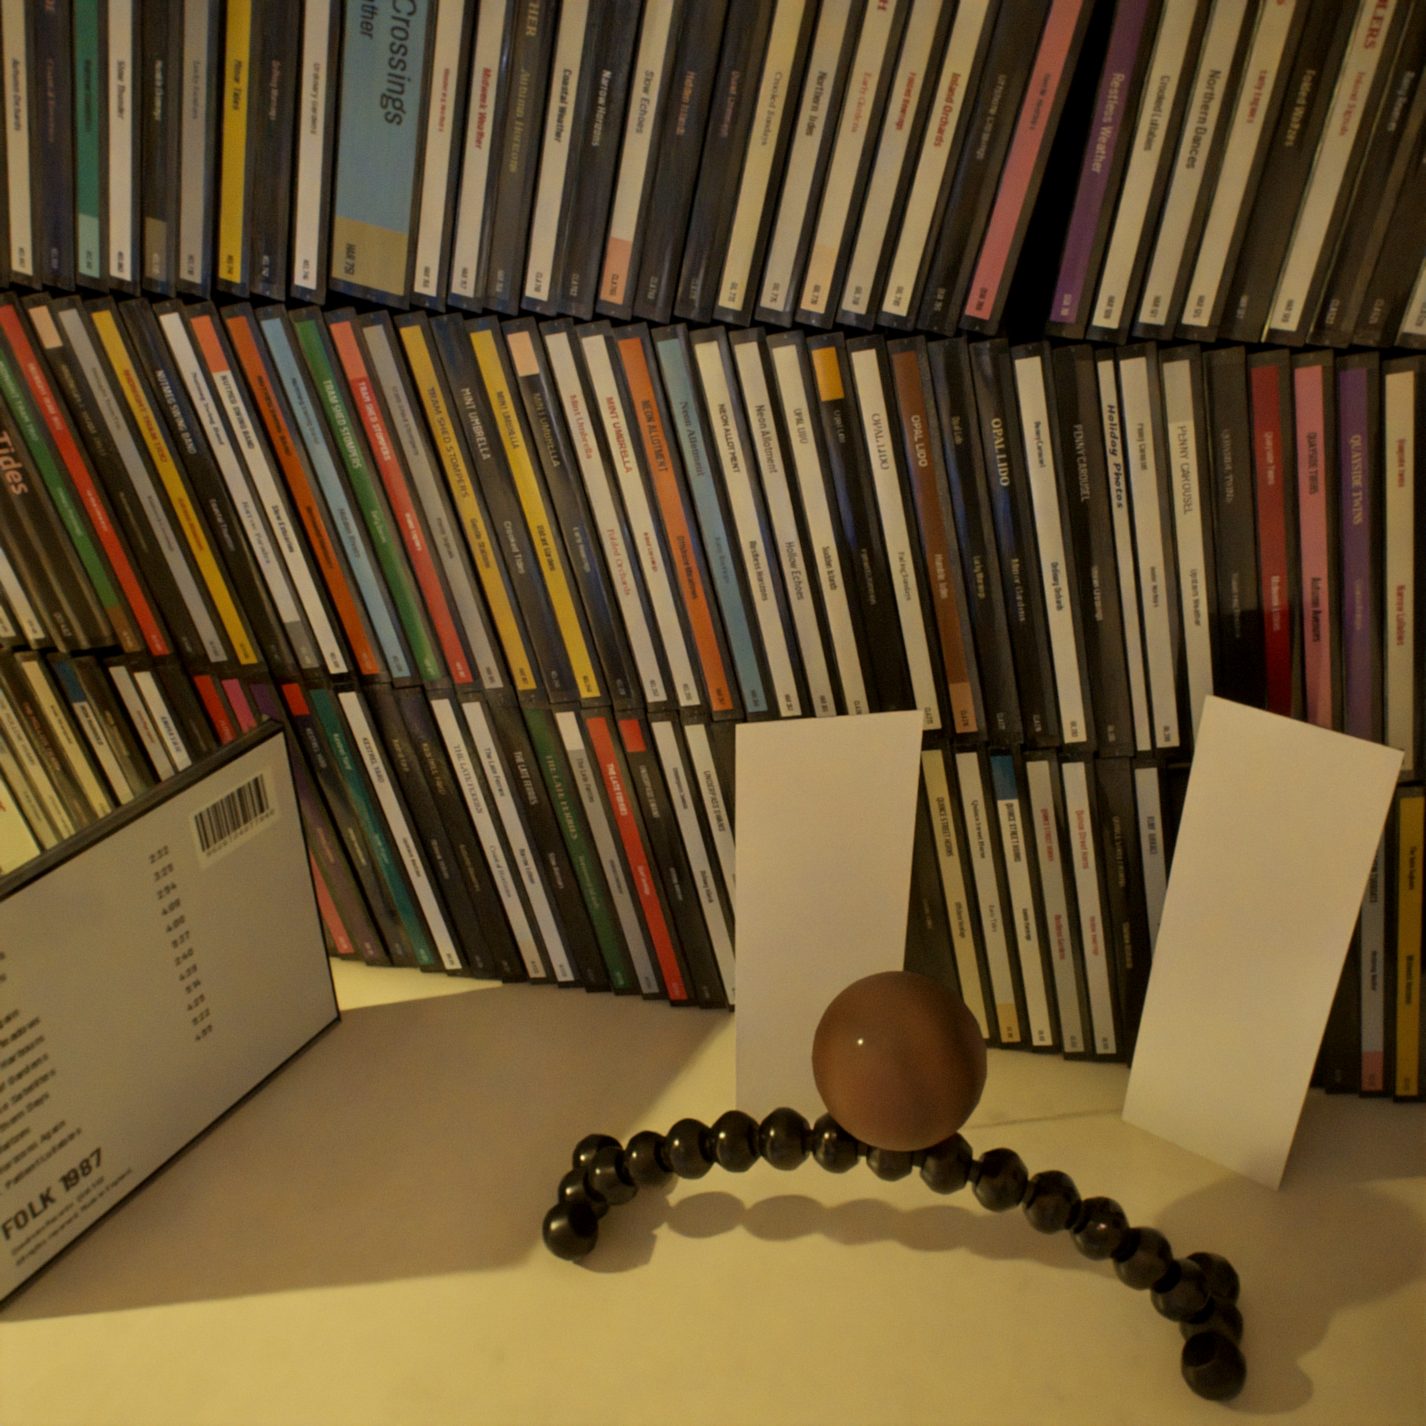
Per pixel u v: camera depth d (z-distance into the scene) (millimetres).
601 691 436
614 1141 427
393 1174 436
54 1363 381
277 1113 458
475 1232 417
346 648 448
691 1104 460
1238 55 316
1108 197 338
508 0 343
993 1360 380
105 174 385
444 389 396
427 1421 366
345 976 515
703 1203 426
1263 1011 404
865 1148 374
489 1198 428
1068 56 325
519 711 449
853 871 390
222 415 415
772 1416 366
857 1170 436
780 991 409
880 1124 340
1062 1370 377
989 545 388
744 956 400
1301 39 314
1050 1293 398
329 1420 366
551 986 510
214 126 371
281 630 450
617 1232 417
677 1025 492
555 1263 408
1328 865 372
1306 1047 400
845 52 333
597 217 363
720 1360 380
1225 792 381
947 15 325
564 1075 472
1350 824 364
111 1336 388
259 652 455
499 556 420
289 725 469
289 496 425
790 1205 425
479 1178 434
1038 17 320
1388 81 314
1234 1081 420
